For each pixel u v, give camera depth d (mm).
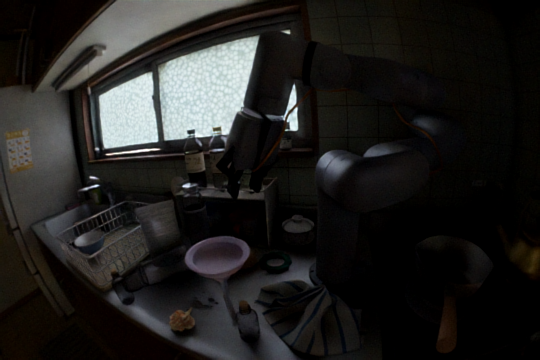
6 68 712
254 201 801
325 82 291
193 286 482
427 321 280
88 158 1160
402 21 455
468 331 207
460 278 314
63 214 971
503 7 219
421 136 440
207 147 864
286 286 410
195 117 872
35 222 843
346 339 295
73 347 710
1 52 596
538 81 203
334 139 644
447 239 375
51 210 974
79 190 848
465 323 228
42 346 584
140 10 484
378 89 344
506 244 266
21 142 742
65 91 1014
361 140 616
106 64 849
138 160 931
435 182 559
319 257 456
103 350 786
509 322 155
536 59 178
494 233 450
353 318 317
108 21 475
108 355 763
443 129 354
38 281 779
